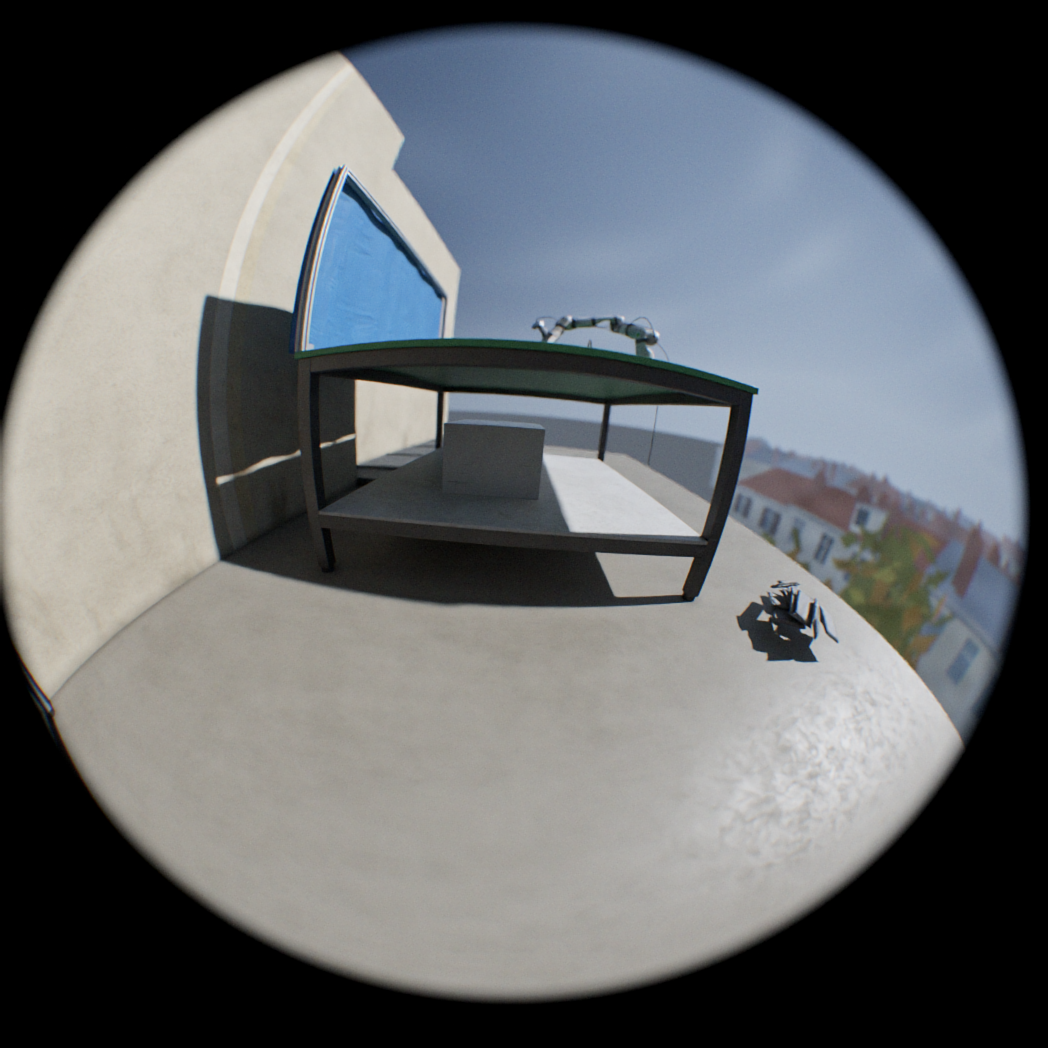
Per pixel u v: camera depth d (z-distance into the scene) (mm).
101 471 302
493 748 422
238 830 129
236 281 591
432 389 1813
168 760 159
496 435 995
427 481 1216
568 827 274
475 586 926
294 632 614
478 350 648
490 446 1009
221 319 613
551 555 1166
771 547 1353
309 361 654
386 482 1165
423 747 407
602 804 311
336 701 461
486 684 568
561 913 122
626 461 3920
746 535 1516
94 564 277
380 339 1134
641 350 1254
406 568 988
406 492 1051
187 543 674
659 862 185
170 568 592
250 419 924
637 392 1280
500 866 208
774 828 162
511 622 774
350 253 704
